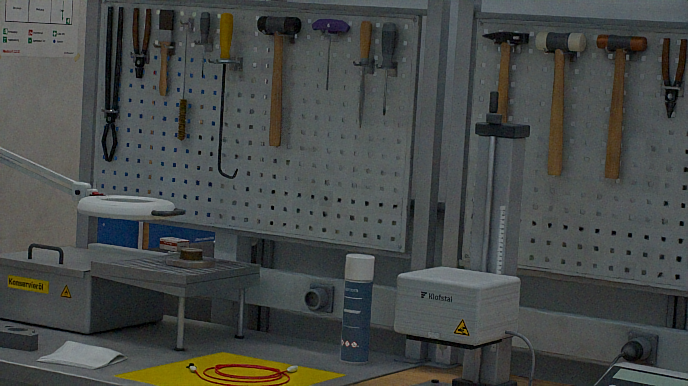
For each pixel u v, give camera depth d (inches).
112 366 149.34
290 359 157.22
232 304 173.71
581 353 151.06
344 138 162.51
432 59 157.47
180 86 172.31
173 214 152.02
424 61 157.91
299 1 172.12
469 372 142.01
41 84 245.55
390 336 168.40
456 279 134.30
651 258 146.96
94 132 179.15
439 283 133.90
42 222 248.63
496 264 140.22
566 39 148.02
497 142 139.68
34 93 244.51
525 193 152.89
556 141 149.41
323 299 163.31
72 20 249.74
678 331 146.56
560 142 149.45
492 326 134.28
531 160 152.44
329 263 171.70
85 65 178.94
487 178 139.55
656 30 145.77
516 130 138.88
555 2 157.55
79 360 149.65
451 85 163.58
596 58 148.75
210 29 170.06
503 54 152.20
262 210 167.80
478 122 140.32
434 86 157.49
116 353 151.26
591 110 149.22
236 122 168.94
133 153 175.84
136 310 168.49
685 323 152.34
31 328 157.06
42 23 244.44
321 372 152.12
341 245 164.00
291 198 165.96
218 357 156.11
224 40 166.49
